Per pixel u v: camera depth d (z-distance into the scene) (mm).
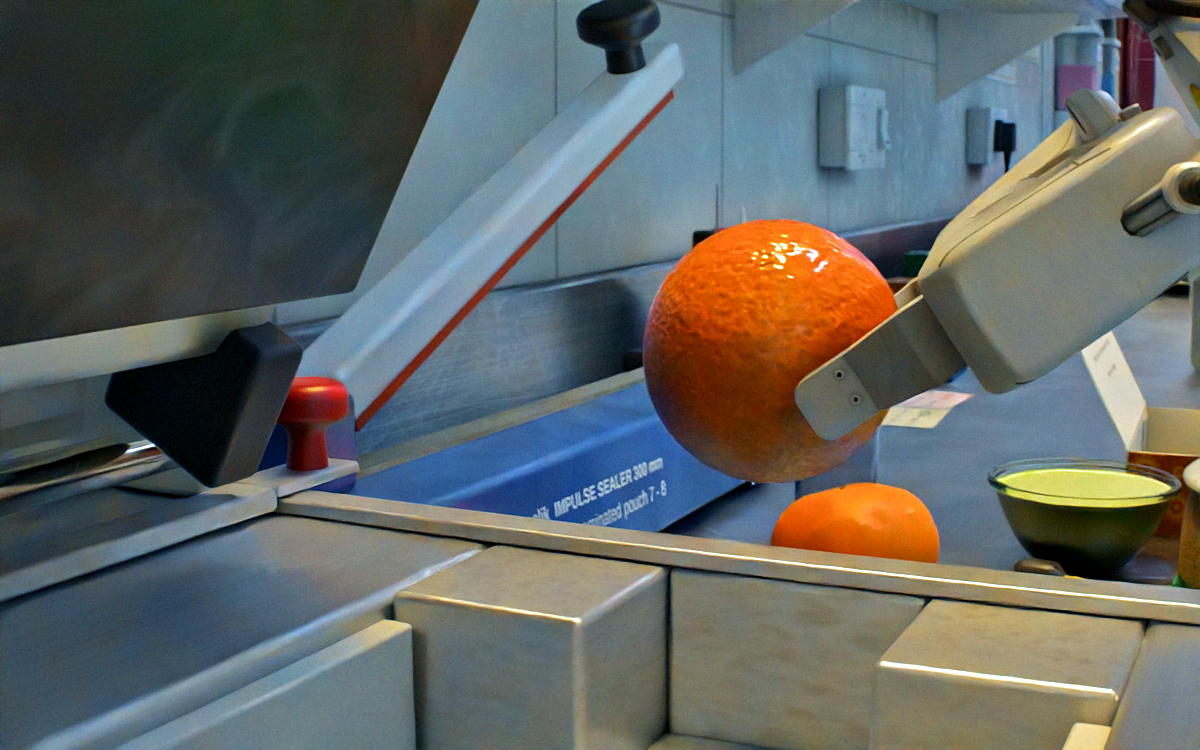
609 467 659
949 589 288
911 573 294
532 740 286
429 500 535
